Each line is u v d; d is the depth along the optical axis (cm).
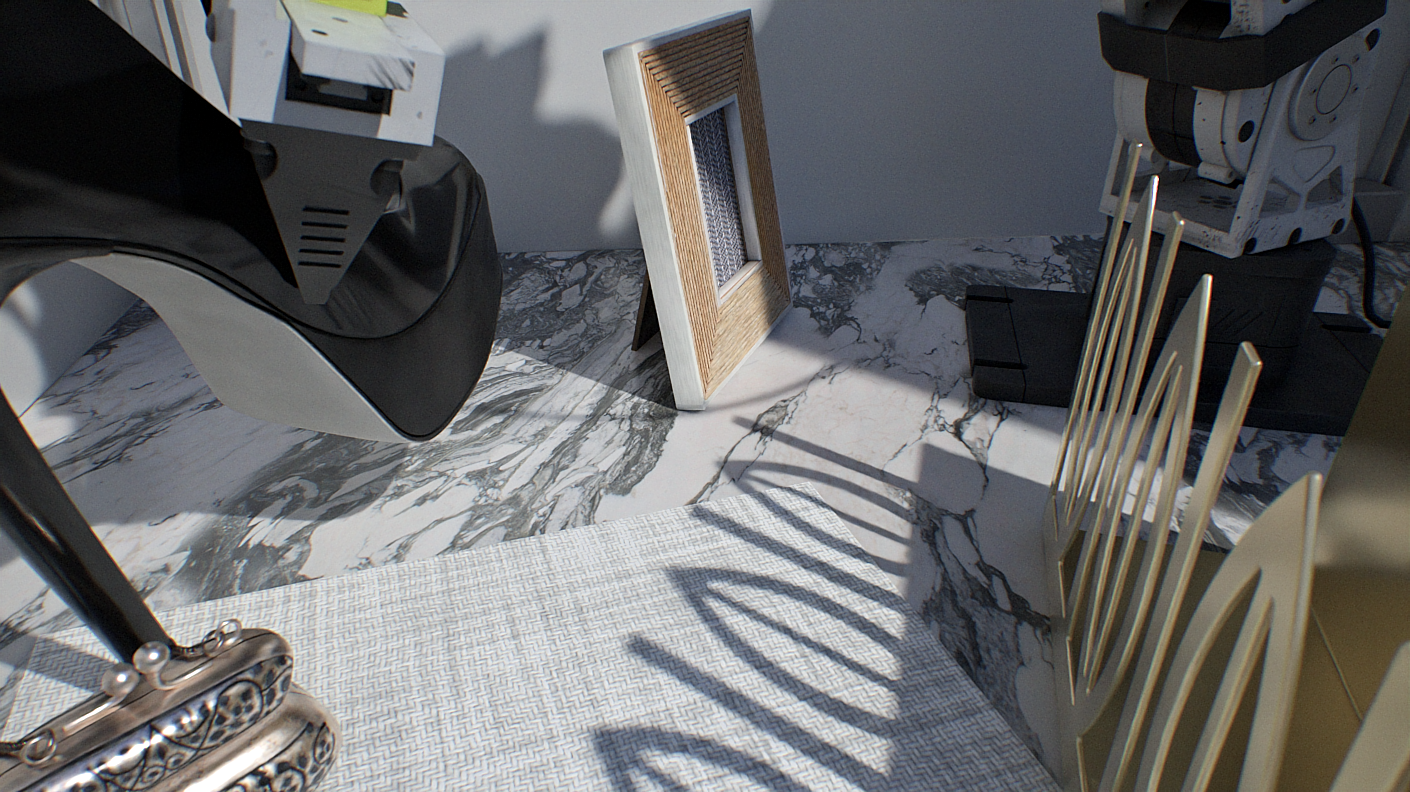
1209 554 35.6
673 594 33.3
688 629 31.8
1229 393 17.0
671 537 36.2
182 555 35.1
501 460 41.0
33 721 28.2
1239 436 43.8
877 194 64.7
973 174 65.0
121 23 51.4
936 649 31.2
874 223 65.7
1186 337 20.3
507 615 32.3
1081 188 66.5
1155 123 42.7
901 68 60.9
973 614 33.0
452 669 30.1
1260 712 13.7
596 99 59.3
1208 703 29.2
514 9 56.3
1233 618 32.5
